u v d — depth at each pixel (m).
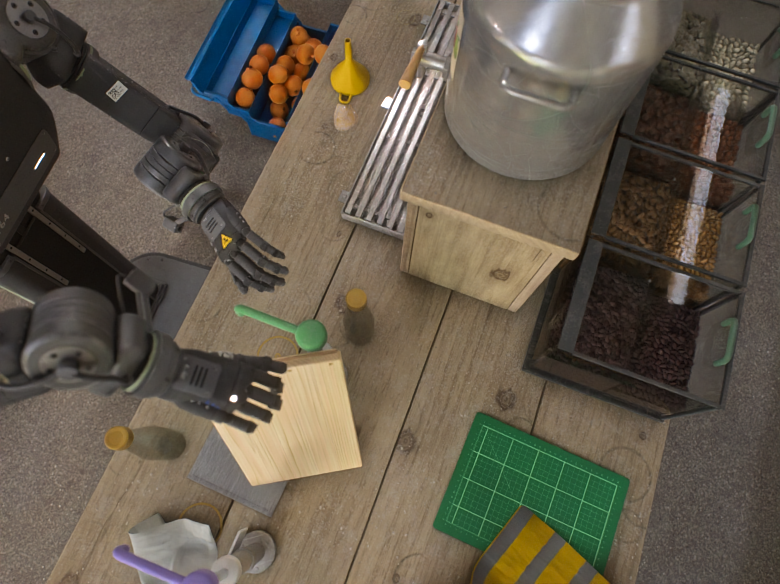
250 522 0.917
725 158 1.055
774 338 1.992
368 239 1.086
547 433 0.978
